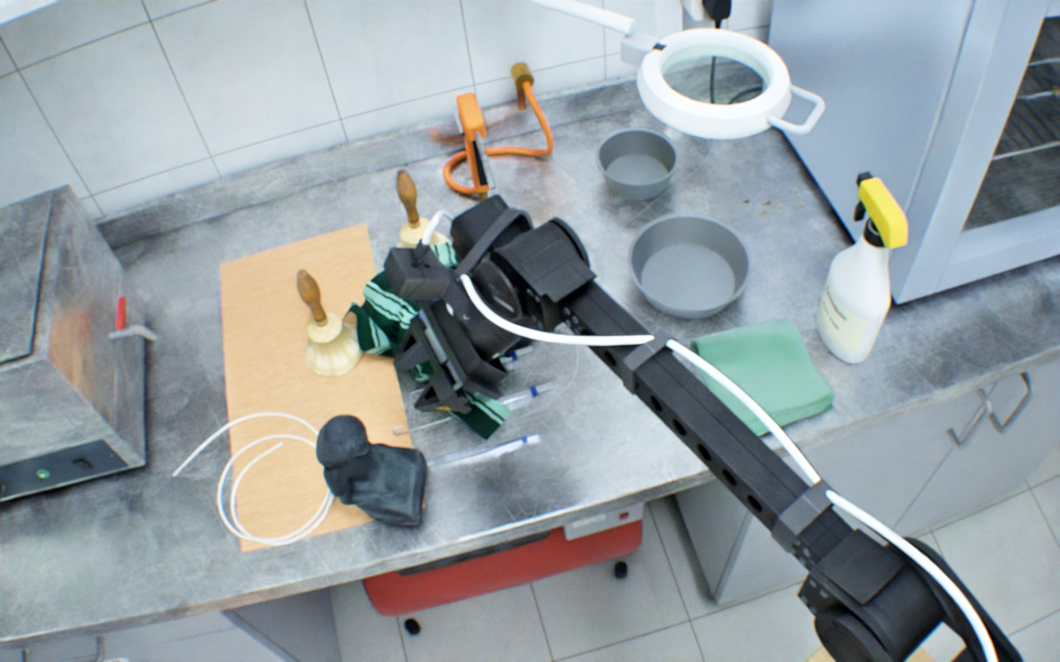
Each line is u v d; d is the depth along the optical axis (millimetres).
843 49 979
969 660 480
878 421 990
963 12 721
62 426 895
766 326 1032
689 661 1673
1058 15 679
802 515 548
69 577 934
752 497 596
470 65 1189
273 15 1037
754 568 1458
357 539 942
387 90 1186
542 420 1010
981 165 841
